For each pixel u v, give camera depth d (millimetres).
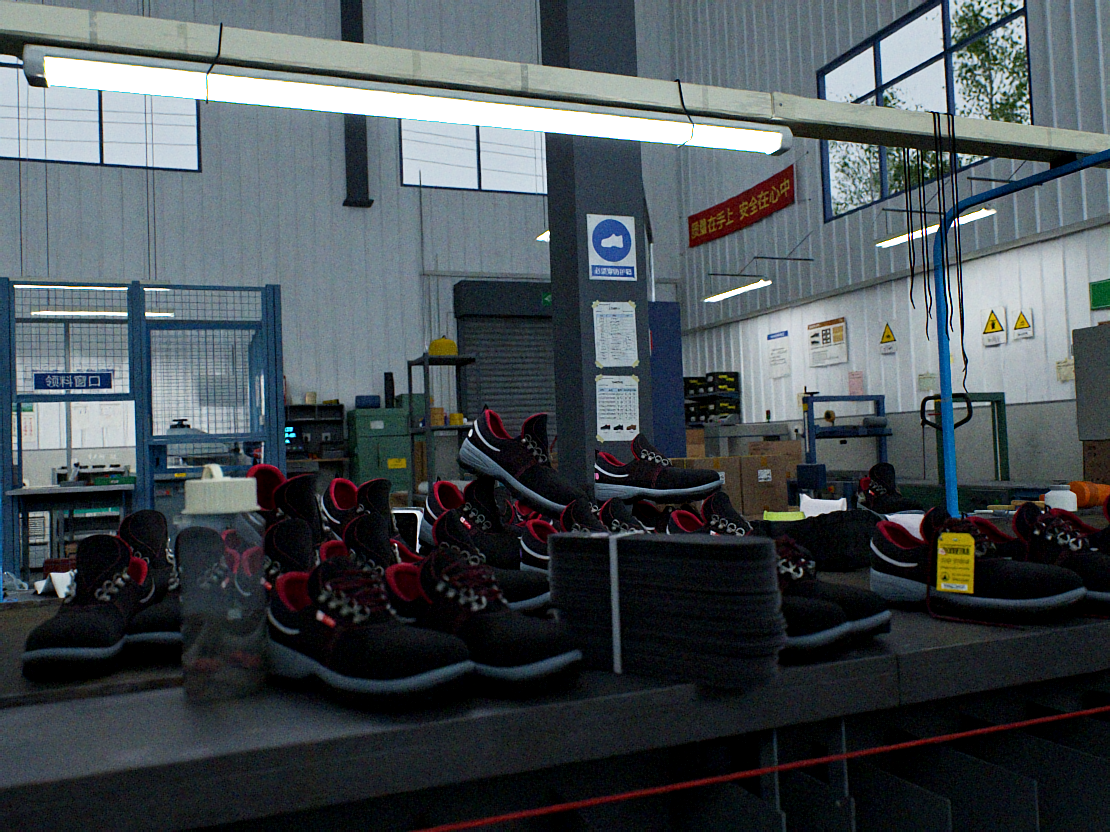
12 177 9505
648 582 1015
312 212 10594
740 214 10870
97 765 788
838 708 1041
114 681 1094
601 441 4190
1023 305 7239
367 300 10778
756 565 952
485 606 1019
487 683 958
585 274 4204
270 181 10458
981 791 1243
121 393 6446
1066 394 6901
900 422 8508
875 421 8258
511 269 11463
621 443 4229
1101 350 3047
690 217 11940
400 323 10922
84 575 1211
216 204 10235
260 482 1611
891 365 8625
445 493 1898
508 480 1746
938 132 2195
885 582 1355
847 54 9119
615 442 4218
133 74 1574
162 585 1435
